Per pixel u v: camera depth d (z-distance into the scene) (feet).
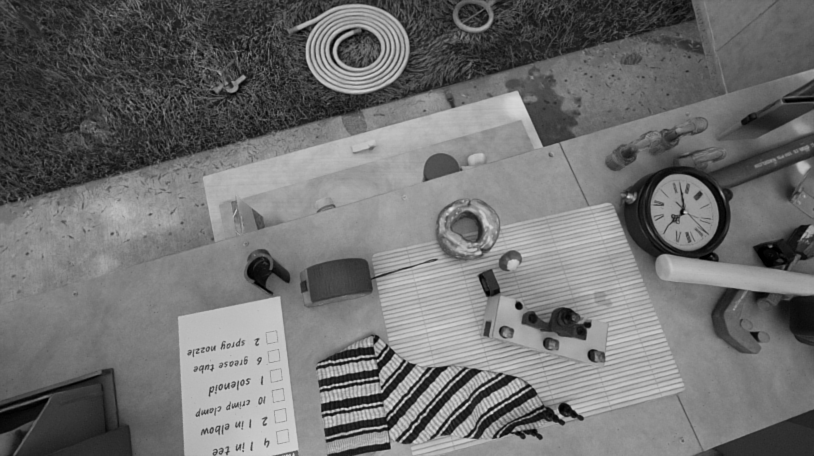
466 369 1.529
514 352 1.567
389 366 1.528
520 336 1.397
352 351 1.514
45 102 5.492
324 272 1.388
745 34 3.957
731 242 1.708
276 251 1.678
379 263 1.660
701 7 4.510
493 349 1.569
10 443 1.262
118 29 5.841
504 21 5.905
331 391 1.508
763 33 3.762
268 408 1.507
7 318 1.592
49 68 5.517
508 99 2.975
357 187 2.758
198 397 1.515
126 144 5.253
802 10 3.401
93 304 1.611
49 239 4.957
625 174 1.792
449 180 1.775
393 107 5.523
